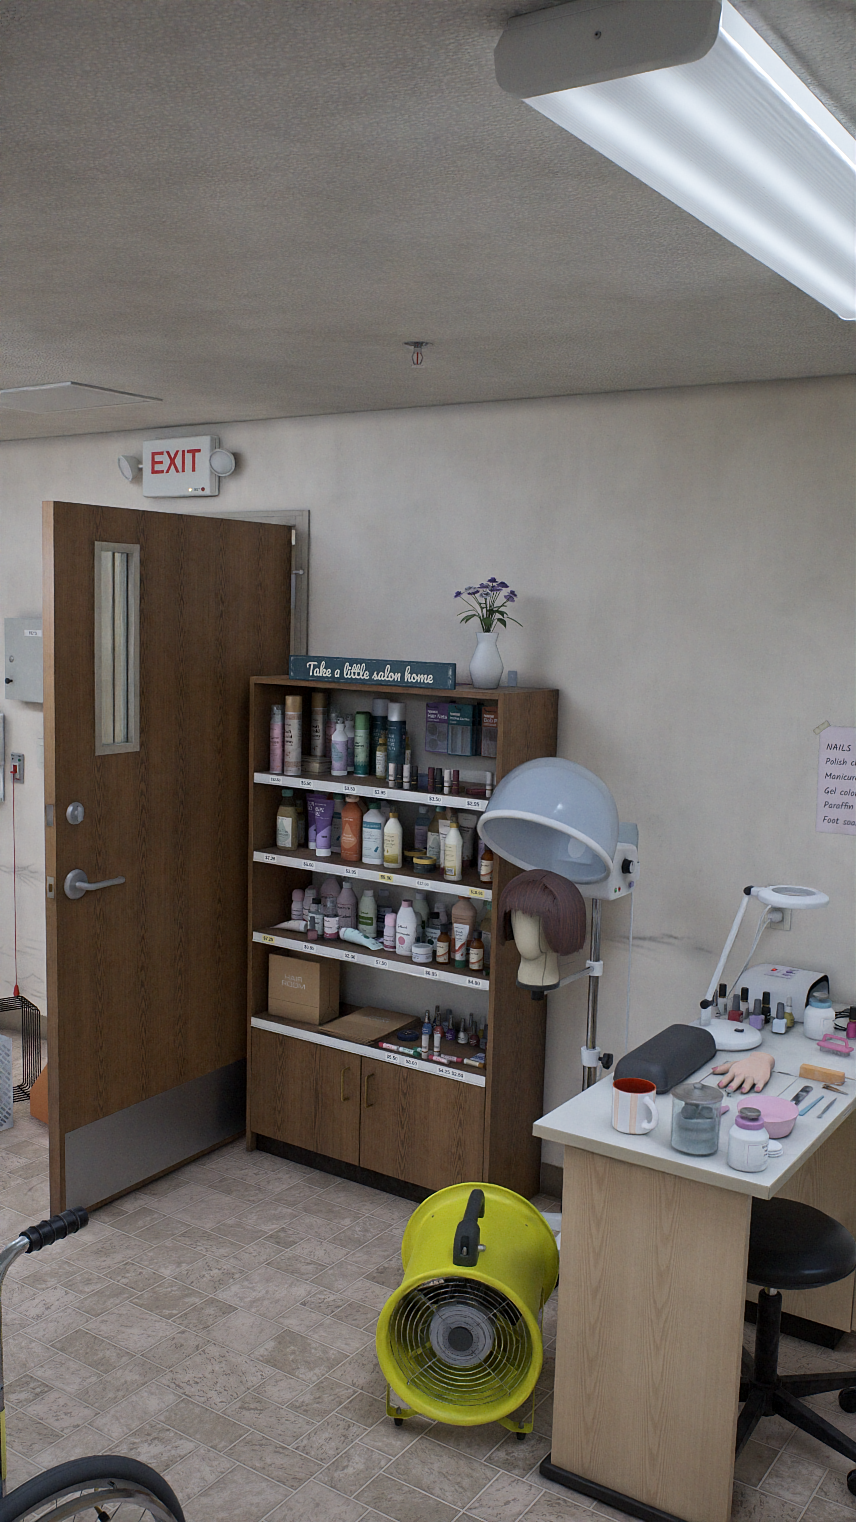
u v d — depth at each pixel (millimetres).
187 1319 3224
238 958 4242
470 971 3745
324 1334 3175
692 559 3545
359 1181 4019
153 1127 3959
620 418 3628
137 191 1945
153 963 3902
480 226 2086
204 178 1879
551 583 3794
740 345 2951
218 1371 3006
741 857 3538
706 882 3602
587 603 3734
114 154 1784
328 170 1833
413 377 3480
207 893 4085
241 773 4177
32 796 5175
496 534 3883
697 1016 3650
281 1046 4112
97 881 3678
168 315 2792
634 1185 2496
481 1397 2786
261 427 4356
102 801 3669
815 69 1444
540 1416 2867
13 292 2607
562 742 3818
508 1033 3734
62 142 1739
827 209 1705
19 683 5047
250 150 1758
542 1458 2722
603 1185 2534
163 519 3780
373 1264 3524
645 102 1364
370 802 3940
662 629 3612
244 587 4112
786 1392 2766
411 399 3850
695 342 2933
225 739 4097
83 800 3608
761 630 3454
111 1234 3650
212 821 4077
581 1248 2574
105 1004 3745
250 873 4124
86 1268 3458
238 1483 2618
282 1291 3371
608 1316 2552
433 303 2626
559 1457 2645
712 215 1747
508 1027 3731
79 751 3580
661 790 3654
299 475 4282
